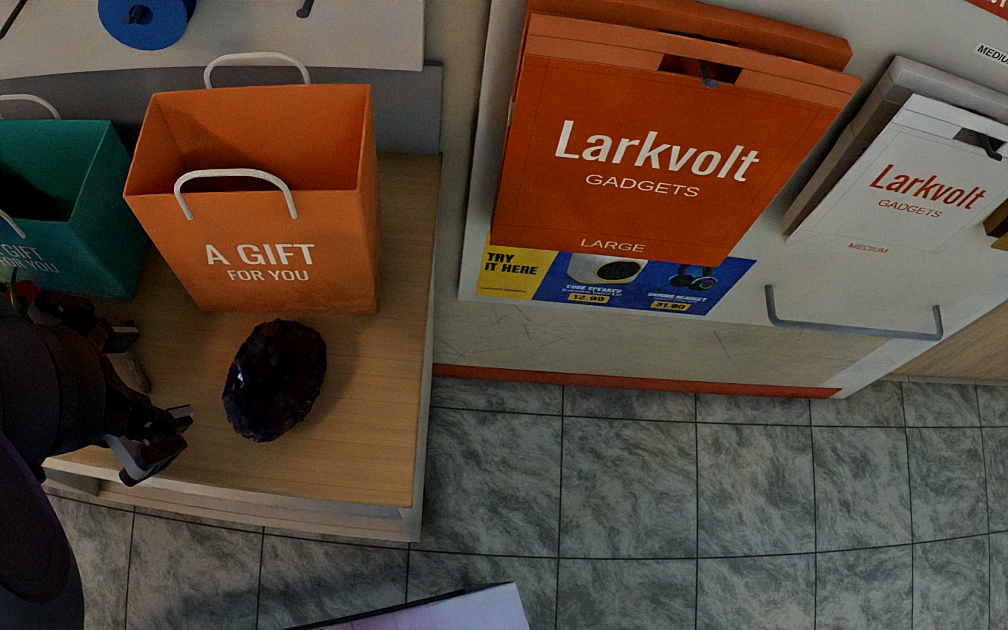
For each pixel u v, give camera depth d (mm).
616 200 758
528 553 1520
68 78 653
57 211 737
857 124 645
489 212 916
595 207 774
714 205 752
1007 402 1795
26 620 175
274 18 587
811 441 1684
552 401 1659
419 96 715
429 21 624
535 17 511
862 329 1060
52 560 203
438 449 1589
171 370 688
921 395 1769
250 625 1387
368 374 711
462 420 1620
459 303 1253
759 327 1294
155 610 1365
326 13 585
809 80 545
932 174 646
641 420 1663
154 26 521
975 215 707
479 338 1412
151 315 707
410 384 712
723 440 1663
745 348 1403
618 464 1617
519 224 818
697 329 1317
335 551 1476
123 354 668
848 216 746
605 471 1608
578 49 542
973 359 1647
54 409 286
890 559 1580
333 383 704
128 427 400
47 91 670
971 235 865
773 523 1595
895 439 1710
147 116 525
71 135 609
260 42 618
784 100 575
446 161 847
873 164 646
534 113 625
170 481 1029
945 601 1542
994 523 1640
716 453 1649
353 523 1412
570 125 639
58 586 198
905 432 1720
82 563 1376
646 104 602
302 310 721
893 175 659
